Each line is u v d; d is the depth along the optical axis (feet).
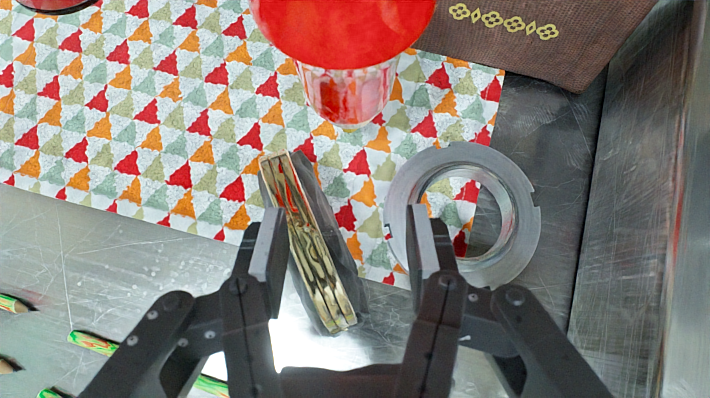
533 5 0.843
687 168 0.627
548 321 0.412
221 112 1.026
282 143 1.008
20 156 1.009
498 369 0.450
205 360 0.477
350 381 0.374
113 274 0.962
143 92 1.040
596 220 0.894
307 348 0.924
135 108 1.031
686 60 0.725
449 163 0.948
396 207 0.931
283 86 1.038
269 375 0.358
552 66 0.967
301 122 1.018
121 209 0.979
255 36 1.067
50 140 1.017
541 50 0.936
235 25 1.075
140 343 0.406
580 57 0.925
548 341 0.395
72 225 0.987
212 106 1.029
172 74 1.049
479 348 0.461
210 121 1.021
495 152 0.954
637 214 0.752
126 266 0.966
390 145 1.003
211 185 0.988
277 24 0.510
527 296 0.437
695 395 0.559
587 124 1.023
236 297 0.447
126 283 0.958
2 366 0.902
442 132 1.008
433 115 1.017
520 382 0.435
